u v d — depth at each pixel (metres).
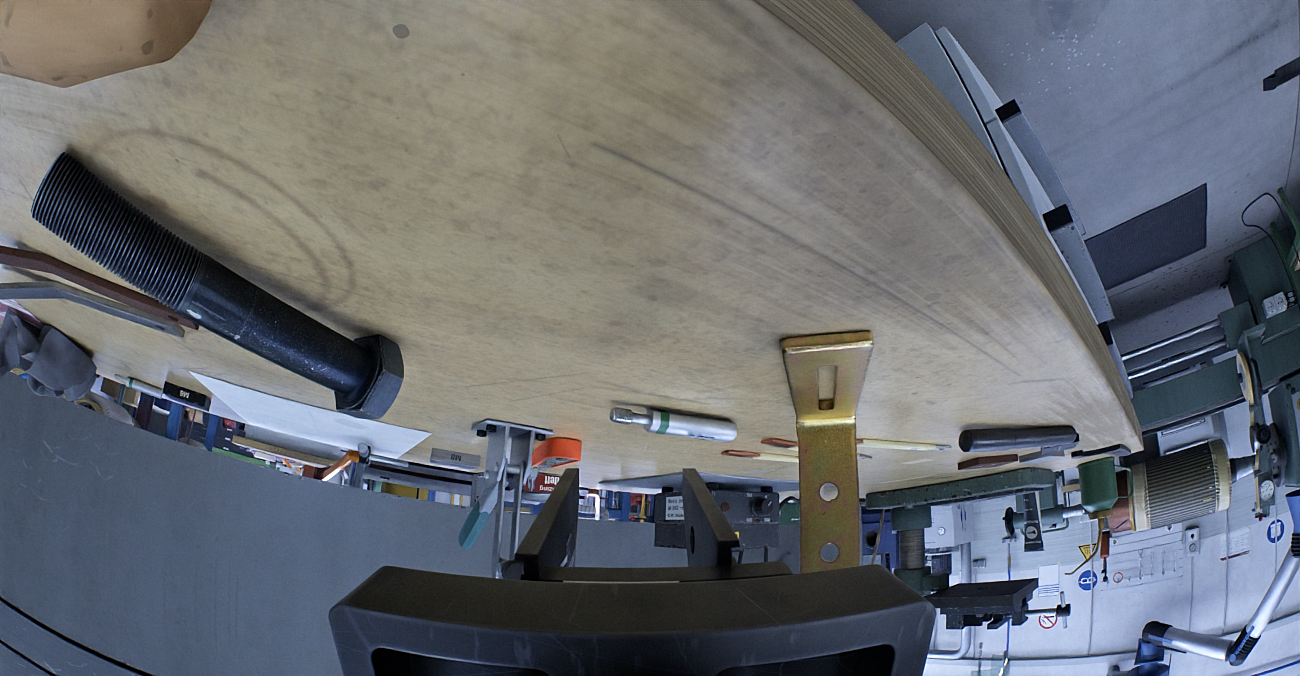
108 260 0.071
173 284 0.090
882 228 0.098
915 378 0.194
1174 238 1.231
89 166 0.061
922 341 0.156
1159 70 0.661
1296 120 0.479
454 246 0.111
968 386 0.205
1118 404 0.253
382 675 0.061
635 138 0.079
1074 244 0.461
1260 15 0.326
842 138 0.075
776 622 0.065
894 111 0.071
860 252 0.108
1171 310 1.784
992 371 0.184
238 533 0.431
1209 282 1.459
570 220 0.101
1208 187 0.934
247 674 0.364
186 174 0.075
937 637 3.727
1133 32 0.608
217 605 0.377
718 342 0.162
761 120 0.073
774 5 0.057
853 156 0.079
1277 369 0.948
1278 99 0.478
